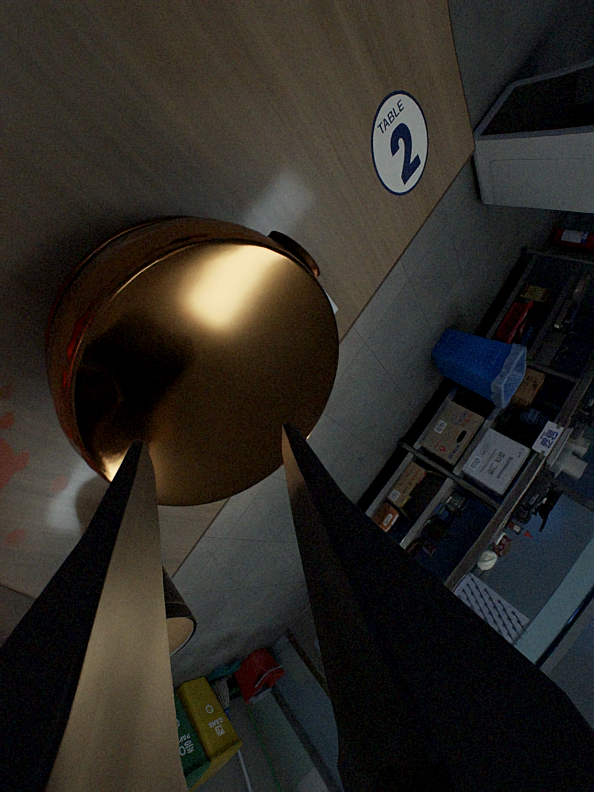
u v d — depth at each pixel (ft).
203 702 6.163
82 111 0.284
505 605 5.111
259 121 0.399
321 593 0.215
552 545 13.397
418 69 0.504
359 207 0.574
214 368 0.352
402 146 0.566
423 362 6.302
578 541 12.799
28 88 0.250
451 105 0.594
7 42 0.231
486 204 5.313
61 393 0.277
